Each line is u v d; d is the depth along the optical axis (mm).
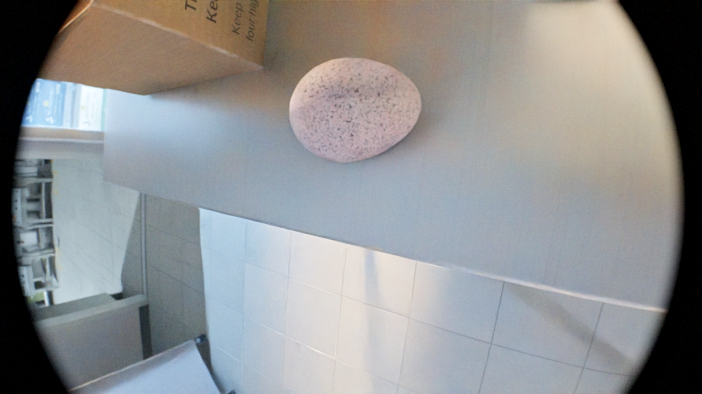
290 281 1378
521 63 152
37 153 1378
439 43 173
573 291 146
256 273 1489
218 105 275
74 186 2944
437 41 173
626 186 131
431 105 178
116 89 313
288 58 230
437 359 1050
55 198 3481
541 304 873
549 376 863
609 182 135
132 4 146
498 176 162
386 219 197
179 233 1825
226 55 214
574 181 143
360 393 1224
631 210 130
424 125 181
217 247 1635
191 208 1740
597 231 139
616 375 756
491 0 156
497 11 155
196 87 292
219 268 1638
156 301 2057
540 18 144
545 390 869
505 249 162
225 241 1596
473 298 978
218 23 199
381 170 197
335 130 150
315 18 216
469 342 991
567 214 146
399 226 193
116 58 214
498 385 945
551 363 860
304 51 222
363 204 205
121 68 239
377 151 164
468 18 163
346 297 1231
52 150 1462
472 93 166
